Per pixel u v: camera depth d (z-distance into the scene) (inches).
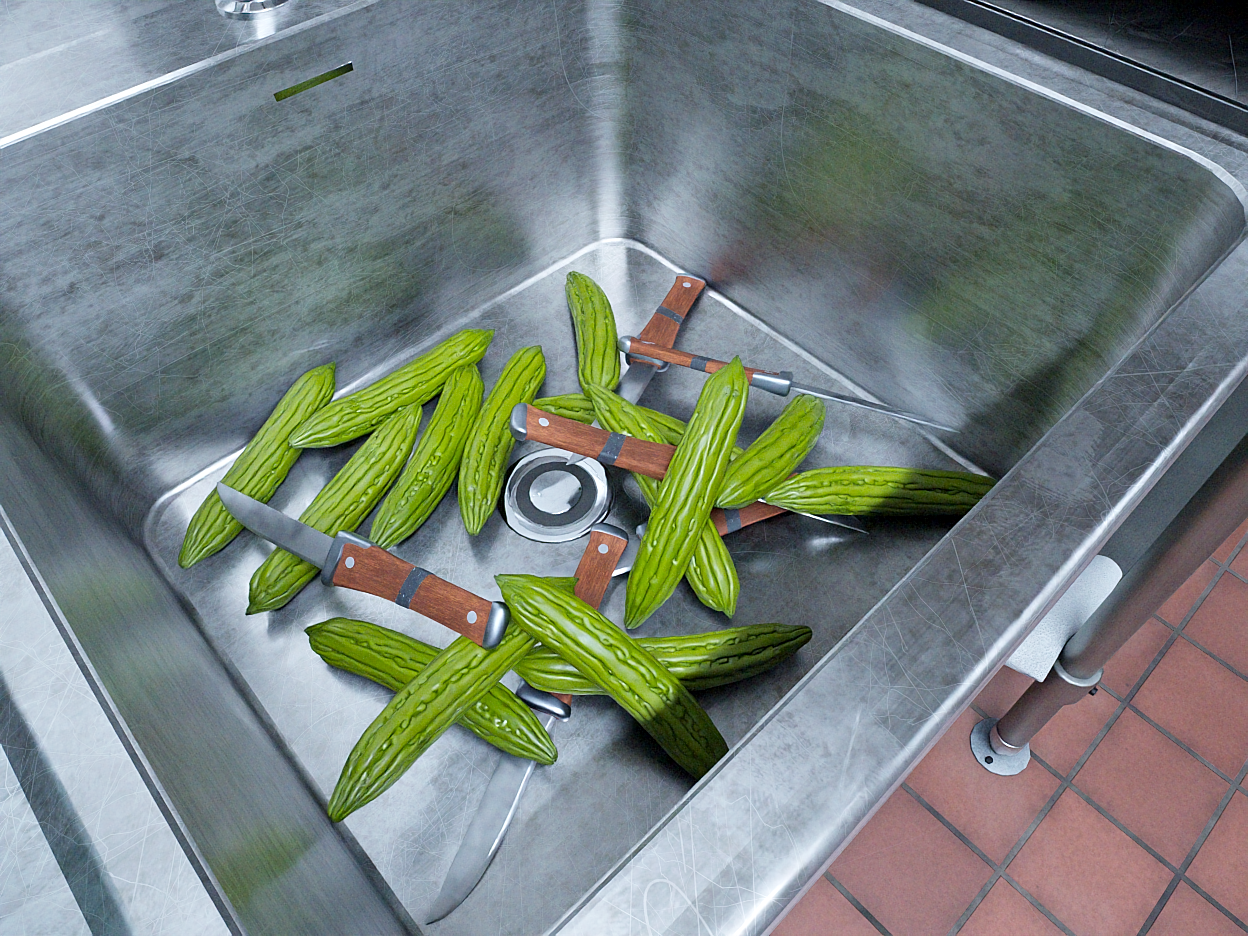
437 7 23.52
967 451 26.46
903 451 26.93
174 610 21.64
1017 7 21.44
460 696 19.41
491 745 21.36
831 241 26.07
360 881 18.01
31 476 16.41
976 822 43.19
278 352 26.19
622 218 32.71
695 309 31.02
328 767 21.05
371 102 23.75
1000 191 21.11
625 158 30.81
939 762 45.08
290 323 25.91
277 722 21.76
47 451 20.79
